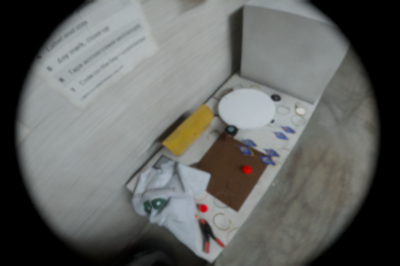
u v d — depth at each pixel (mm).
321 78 574
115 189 673
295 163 1388
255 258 1074
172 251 1182
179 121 782
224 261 1099
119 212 800
